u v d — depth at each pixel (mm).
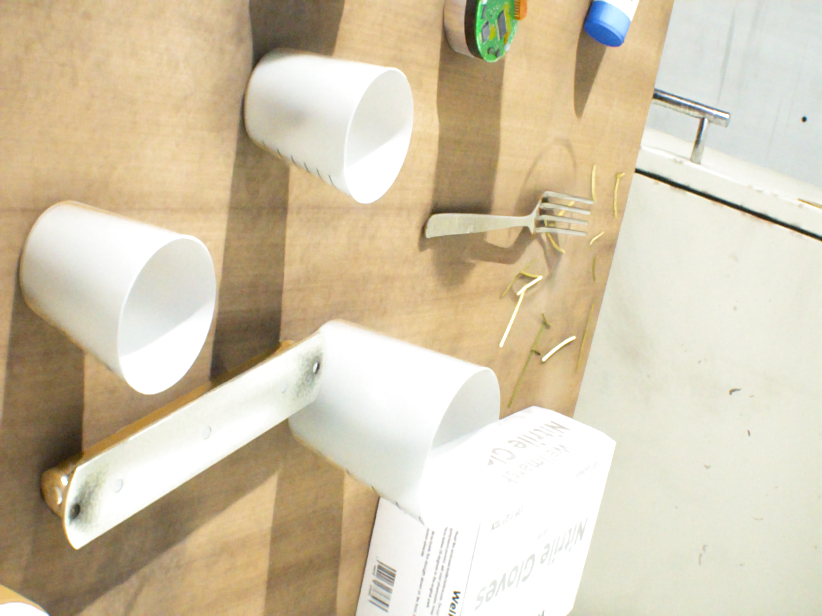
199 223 506
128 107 450
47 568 478
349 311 629
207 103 489
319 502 656
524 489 734
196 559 570
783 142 1700
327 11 542
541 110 763
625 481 1026
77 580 497
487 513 689
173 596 561
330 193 584
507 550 732
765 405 964
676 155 1056
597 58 817
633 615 1024
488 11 626
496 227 728
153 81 458
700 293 989
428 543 699
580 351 943
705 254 986
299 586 663
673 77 1779
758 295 964
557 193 806
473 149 698
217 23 480
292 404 565
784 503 957
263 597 633
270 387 545
